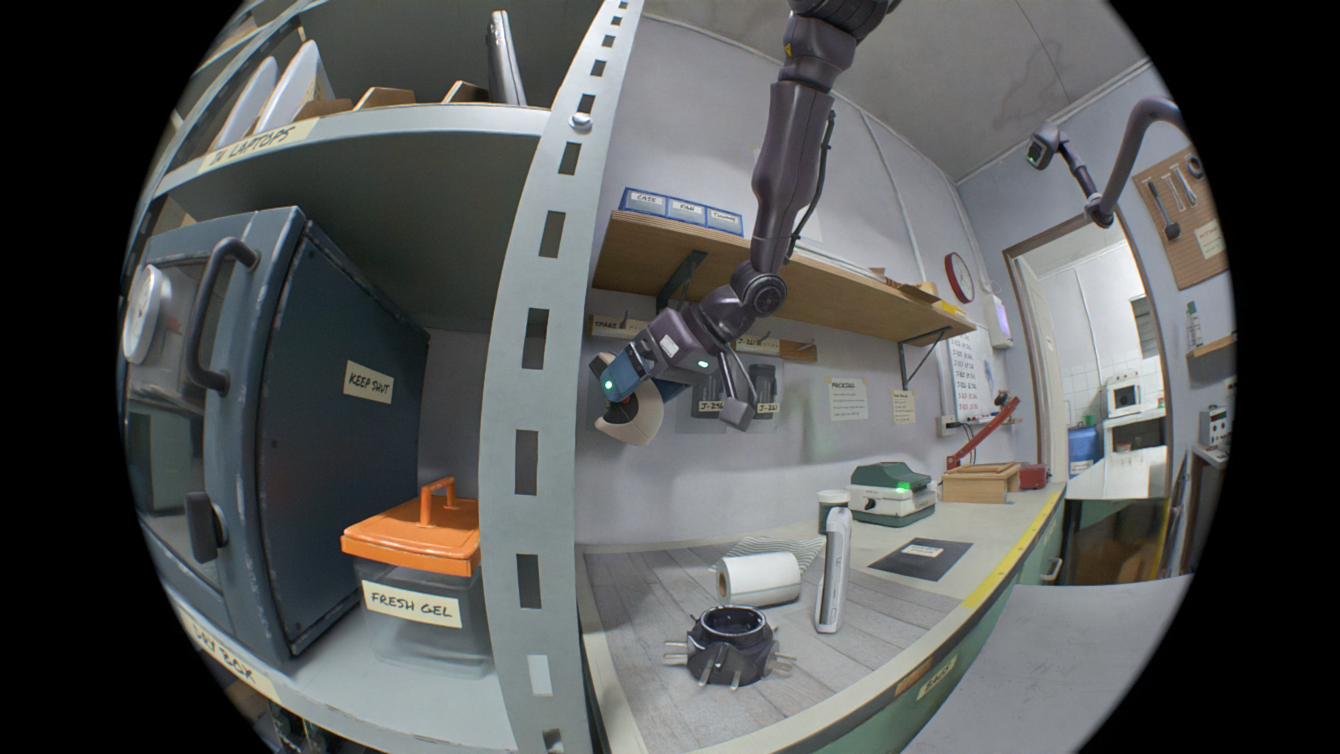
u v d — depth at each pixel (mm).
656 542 556
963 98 1018
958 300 1183
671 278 568
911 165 1361
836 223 924
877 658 168
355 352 192
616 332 581
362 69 249
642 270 546
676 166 753
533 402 124
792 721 123
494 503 110
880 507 549
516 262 132
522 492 500
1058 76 516
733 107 901
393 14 187
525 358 549
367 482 204
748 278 317
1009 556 251
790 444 694
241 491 61
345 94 276
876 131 1298
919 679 140
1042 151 230
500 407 119
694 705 149
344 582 136
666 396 421
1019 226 1227
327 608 104
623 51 187
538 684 140
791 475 680
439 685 108
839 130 1125
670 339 327
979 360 1144
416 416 324
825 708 129
